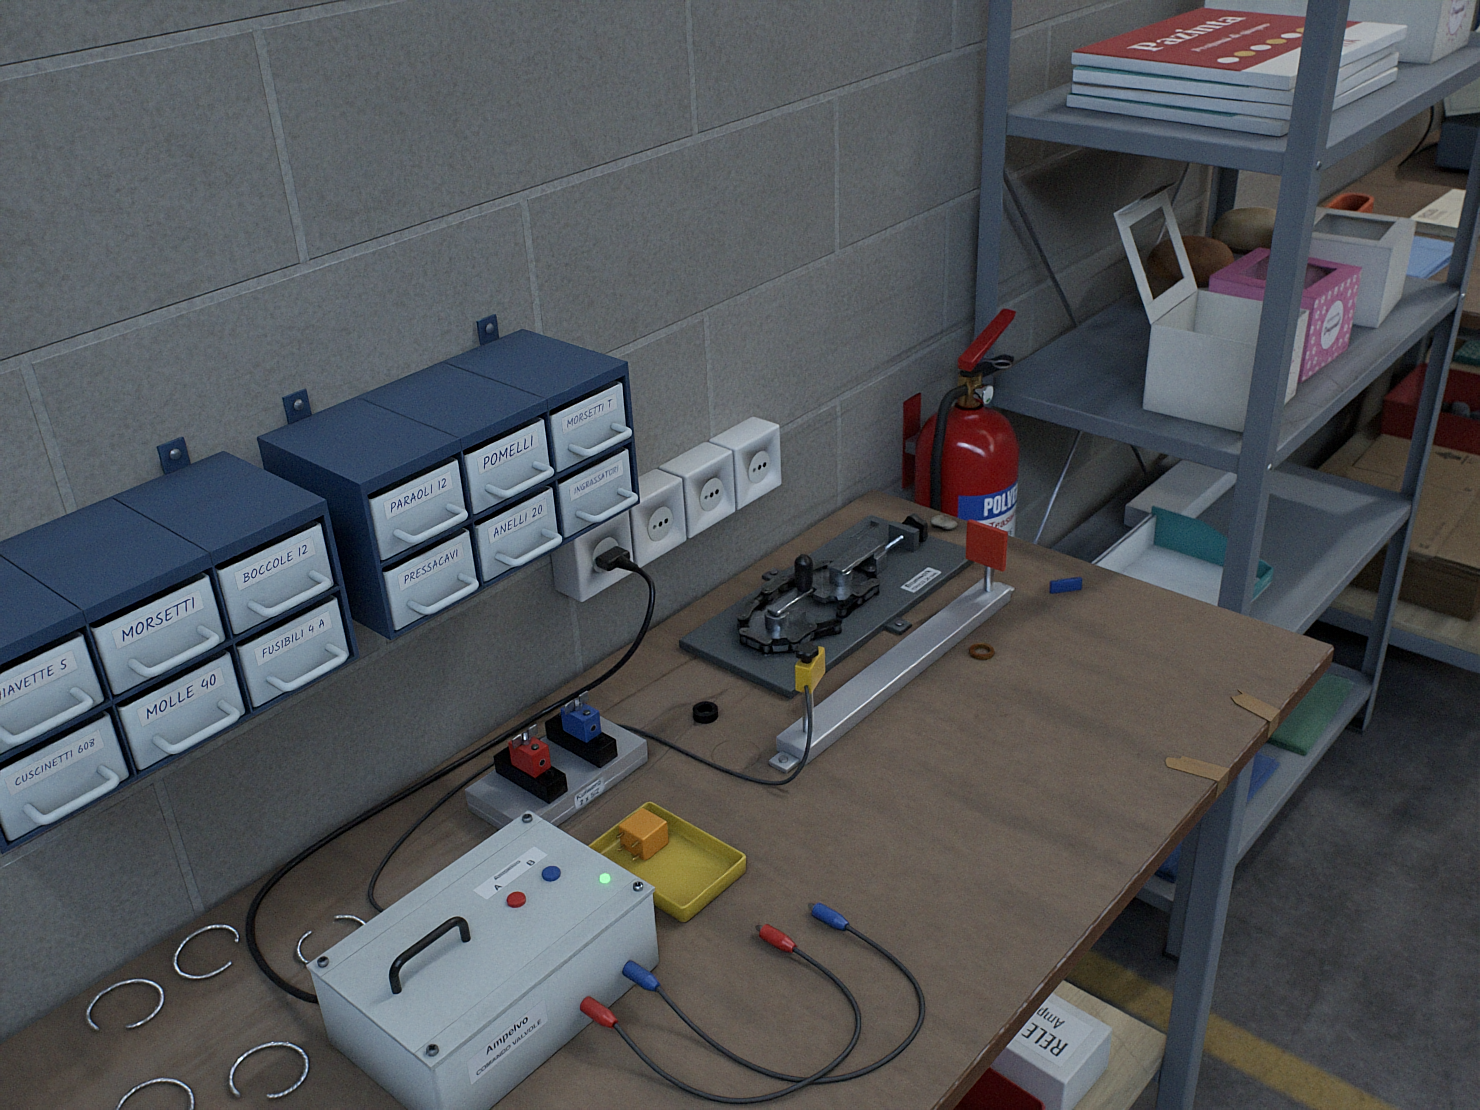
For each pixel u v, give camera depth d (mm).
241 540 1077
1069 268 2288
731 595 1769
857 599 1697
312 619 1152
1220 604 1992
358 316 1282
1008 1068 1893
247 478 1164
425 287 1329
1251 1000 2254
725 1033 1178
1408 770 2715
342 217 1238
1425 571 2837
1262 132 1746
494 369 1340
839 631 1659
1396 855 2519
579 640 1650
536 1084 1143
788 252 1726
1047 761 1462
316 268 1234
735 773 1463
